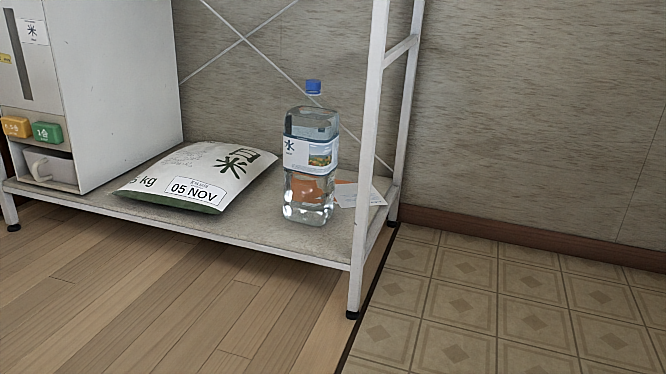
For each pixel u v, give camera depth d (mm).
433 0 1103
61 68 969
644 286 1140
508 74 1119
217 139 1441
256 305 998
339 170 1314
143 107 1230
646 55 1020
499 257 1220
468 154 1225
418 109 1217
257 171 1196
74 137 1033
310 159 958
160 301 992
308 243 967
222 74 1347
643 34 1006
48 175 1098
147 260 1120
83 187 1084
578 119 1112
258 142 1402
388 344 917
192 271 1092
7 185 1140
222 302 1000
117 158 1172
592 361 908
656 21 990
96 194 1106
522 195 1225
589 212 1191
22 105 1029
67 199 1096
